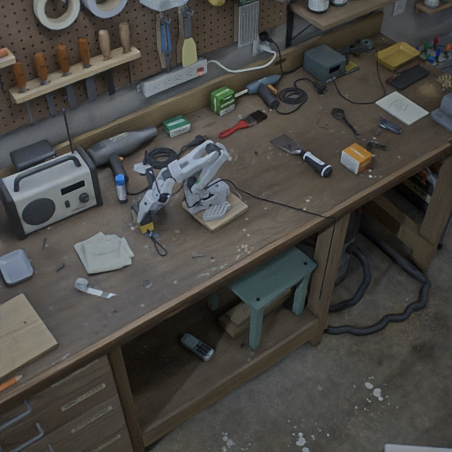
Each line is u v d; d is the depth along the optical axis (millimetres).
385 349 2533
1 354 1464
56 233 1744
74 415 1690
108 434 1883
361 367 2478
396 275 2790
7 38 1543
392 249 2846
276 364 2490
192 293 1607
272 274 2166
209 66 2088
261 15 2020
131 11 1714
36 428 1615
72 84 1747
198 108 2112
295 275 2163
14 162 1721
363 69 2285
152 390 2190
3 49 1516
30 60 1621
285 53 2204
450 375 2449
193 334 2346
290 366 2483
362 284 2561
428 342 2554
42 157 1731
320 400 2383
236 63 2156
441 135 2033
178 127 2009
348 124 2056
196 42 1926
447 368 2471
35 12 1525
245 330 2358
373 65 2303
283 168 1923
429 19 2704
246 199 1833
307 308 2425
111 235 1728
